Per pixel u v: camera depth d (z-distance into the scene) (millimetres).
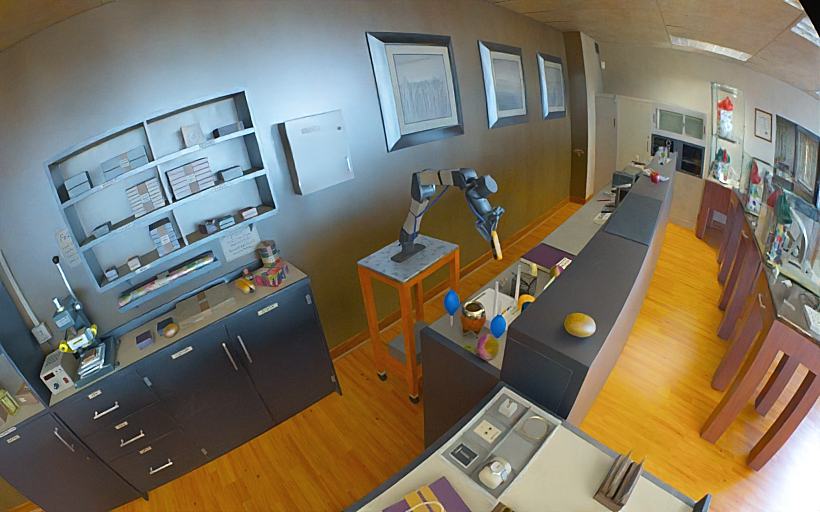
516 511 506
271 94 1464
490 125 2422
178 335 1342
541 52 2575
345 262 2094
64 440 1089
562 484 516
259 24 1272
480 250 2925
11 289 1027
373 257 1650
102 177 1160
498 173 2713
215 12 1134
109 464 1264
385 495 622
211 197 1490
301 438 1789
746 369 652
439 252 1561
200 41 1167
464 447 669
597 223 1539
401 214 2218
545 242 1482
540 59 2557
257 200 1629
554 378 671
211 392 1492
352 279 2175
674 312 1750
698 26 900
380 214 2116
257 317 1502
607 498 421
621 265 831
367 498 624
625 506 401
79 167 1079
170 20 1042
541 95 2762
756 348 603
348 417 1867
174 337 1334
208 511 1410
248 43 1290
